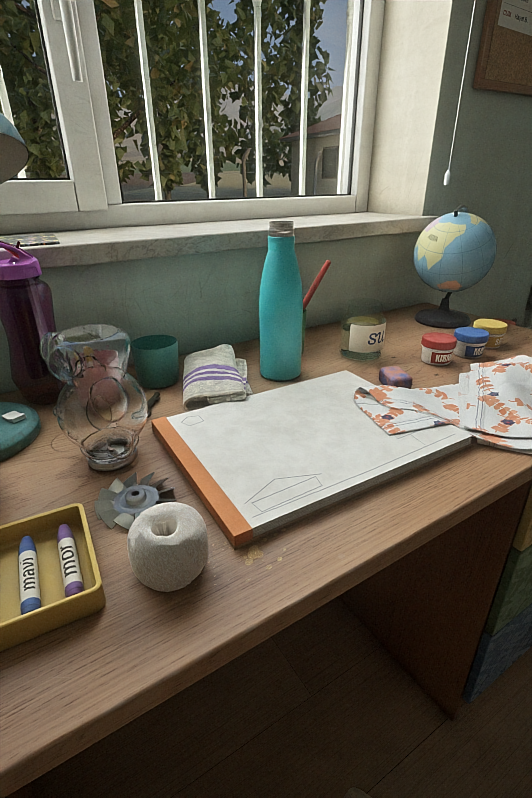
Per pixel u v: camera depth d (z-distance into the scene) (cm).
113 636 32.9
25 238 70.7
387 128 109.8
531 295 149.3
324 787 83.0
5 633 31.3
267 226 87.9
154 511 37.4
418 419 58.2
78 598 33.2
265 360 73.0
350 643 108.6
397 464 49.6
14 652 31.9
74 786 83.5
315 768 85.7
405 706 95.5
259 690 98.8
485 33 95.5
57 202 80.0
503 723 92.4
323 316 102.6
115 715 28.8
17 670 30.7
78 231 82.9
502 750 88.0
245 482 46.9
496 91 104.6
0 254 61.9
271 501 44.1
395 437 54.7
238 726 92.3
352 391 66.6
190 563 35.2
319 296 99.7
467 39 95.0
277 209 106.9
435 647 91.4
